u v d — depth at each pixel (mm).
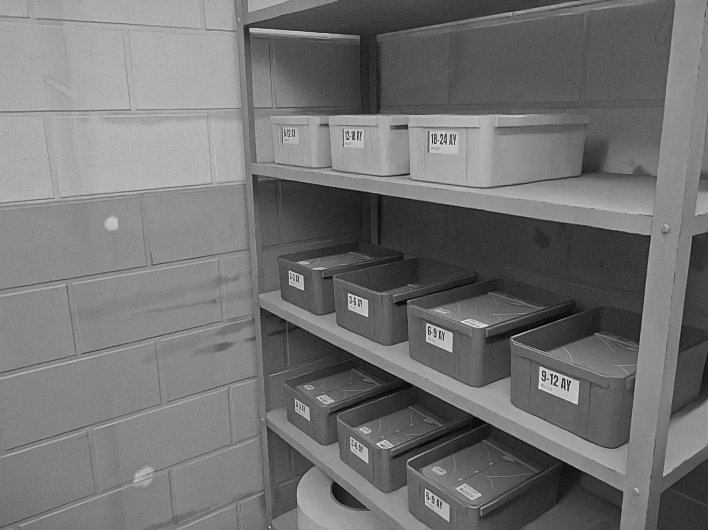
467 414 1608
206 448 1815
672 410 1037
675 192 751
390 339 1359
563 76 1354
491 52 1501
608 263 1339
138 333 1622
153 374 1670
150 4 1485
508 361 1186
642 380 827
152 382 1673
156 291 1630
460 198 1047
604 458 919
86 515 1631
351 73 1873
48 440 1537
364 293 1377
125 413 1643
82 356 1549
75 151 1446
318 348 1998
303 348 1961
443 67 1637
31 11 1341
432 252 1789
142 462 1700
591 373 931
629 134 1254
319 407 1638
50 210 1438
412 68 1732
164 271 1633
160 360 1677
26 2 1331
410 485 1361
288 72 1743
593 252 1364
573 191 1011
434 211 1754
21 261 1421
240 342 1817
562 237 1423
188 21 1547
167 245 1624
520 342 1083
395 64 1786
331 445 1675
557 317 1251
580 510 1388
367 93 1871
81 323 1529
